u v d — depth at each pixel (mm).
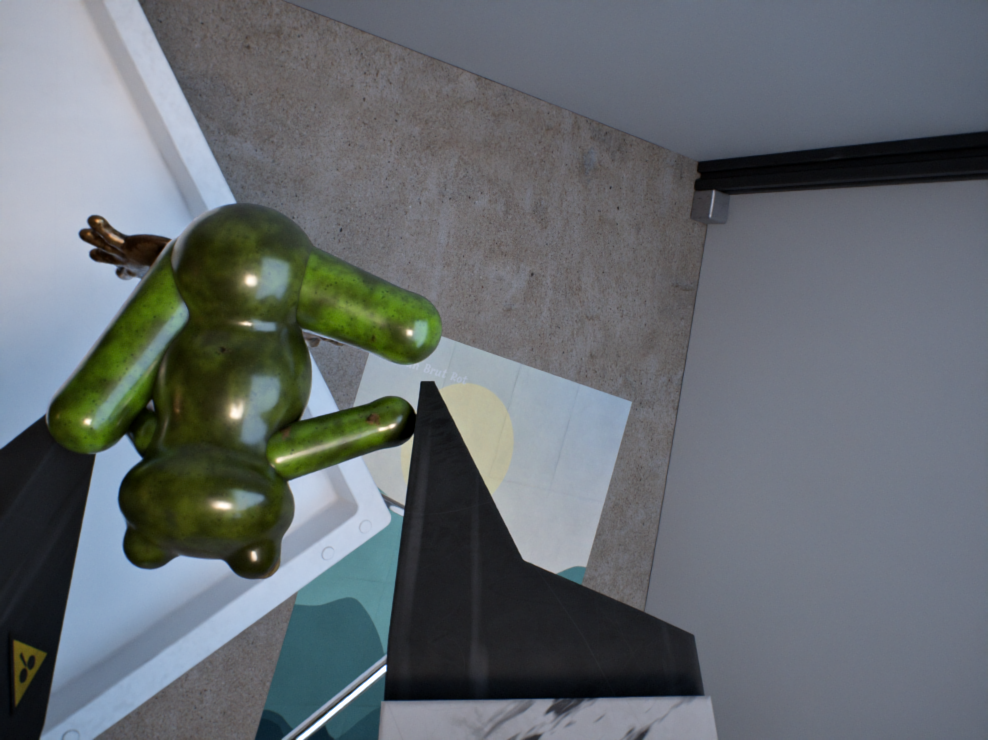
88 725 298
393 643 97
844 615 676
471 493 118
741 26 490
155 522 120
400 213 637
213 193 304
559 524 771
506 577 105
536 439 743
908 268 666
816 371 724
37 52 283
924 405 643
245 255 128
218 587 338
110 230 145
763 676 731
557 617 100
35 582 123
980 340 614
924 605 624
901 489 650
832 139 682
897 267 674
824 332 722
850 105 594
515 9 519
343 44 594
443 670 95
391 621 100
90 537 311
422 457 125
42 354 294
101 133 298
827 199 734
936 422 634
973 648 592
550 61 605
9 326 287
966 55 477
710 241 840
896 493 653
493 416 711
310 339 174
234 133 556
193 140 298
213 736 594
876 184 690
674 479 843
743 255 804
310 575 345
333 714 257
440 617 100
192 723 583
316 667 637
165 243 147
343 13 572
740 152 769
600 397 783
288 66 572
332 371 618
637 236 789
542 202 717
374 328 136
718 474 798
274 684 618
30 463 125
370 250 625
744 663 749
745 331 792
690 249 835
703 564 800
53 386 298
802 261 749
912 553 637
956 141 615
